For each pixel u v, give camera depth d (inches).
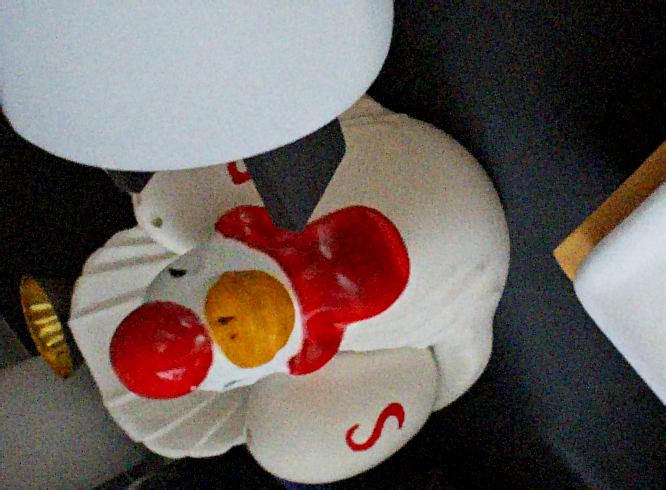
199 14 2.39
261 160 3.54
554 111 6.97
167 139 2.84
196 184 6.68
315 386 6.58
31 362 15.03
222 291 4.95
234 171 6.85
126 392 7.36
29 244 19.09
